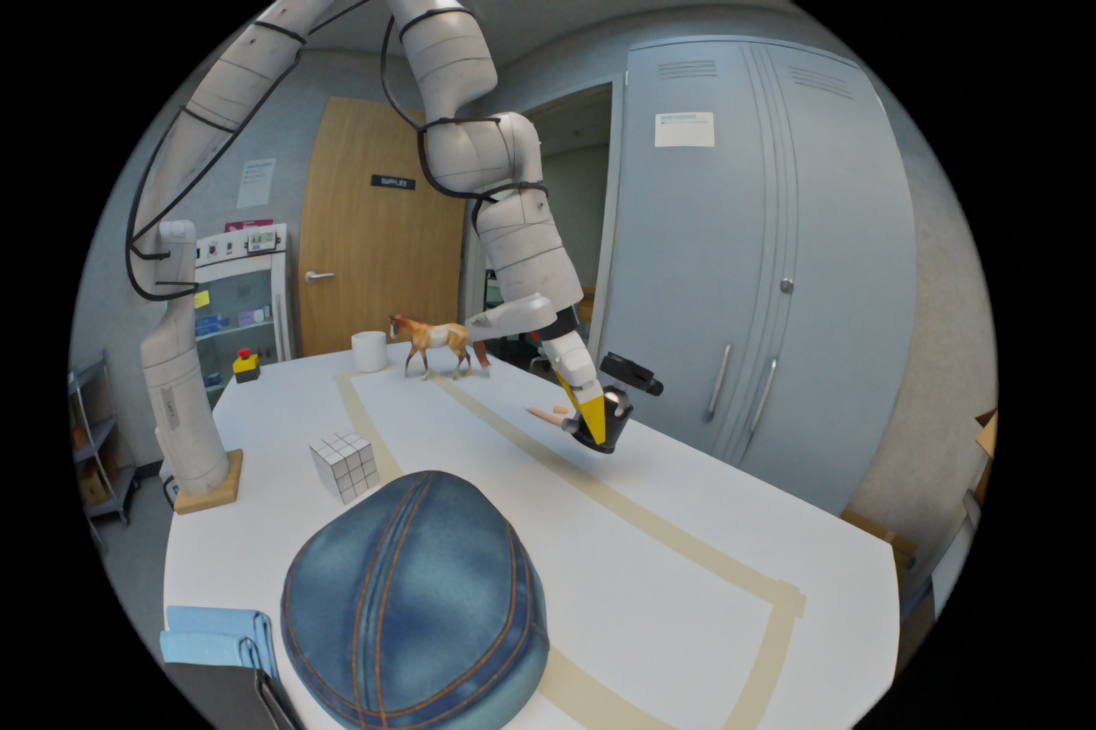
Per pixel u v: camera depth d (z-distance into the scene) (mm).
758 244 395
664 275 562
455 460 374
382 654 76
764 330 431
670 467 397
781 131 251
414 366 707
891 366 224
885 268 193
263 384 498
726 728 60
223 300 842
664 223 527
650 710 98
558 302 241
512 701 83
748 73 214
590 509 311
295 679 74
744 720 59
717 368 521
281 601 89
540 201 214
